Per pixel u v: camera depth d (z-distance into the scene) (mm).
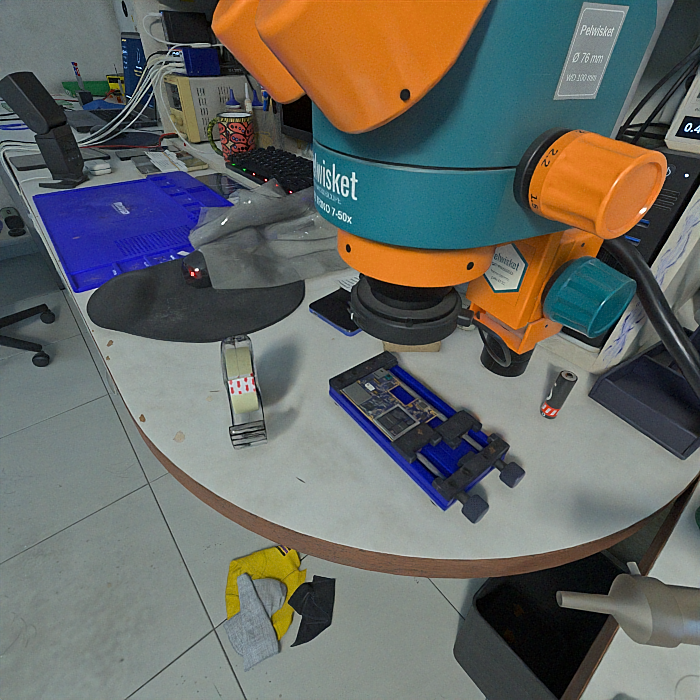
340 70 112
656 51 471
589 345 390
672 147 299
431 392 341
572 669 721
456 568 256
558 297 284
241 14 153
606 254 348
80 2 1827
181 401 349
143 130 1256
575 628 807
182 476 300
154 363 388
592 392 358
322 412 344
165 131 1106
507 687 656
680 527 270
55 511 1034
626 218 144
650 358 369
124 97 1650
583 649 749
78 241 597
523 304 299
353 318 252
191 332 421
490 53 130
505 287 308
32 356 1517
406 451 284
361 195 172
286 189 734
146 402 347
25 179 824
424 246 175
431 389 370
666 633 151
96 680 769
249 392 294
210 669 787
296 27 104
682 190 291
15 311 1753
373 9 99
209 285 490
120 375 373
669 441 313
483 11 115
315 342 422
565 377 317
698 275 430
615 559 836
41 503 1051
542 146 152
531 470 303
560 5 126
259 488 284
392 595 901
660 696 199
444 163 152
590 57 143
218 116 860
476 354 414
